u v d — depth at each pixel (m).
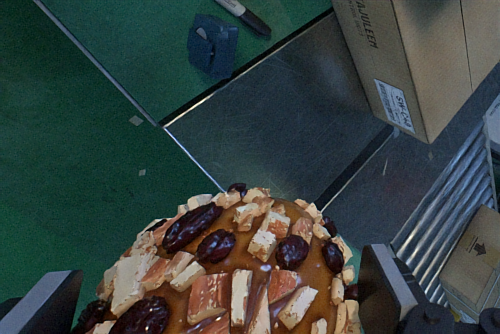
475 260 1.124
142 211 1.118
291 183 0.549
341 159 0.627
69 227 0.980
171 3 0.365
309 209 0.145
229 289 0.100
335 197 0.638
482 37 0.651
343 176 0.644
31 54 0.843
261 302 0.098
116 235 1.076
